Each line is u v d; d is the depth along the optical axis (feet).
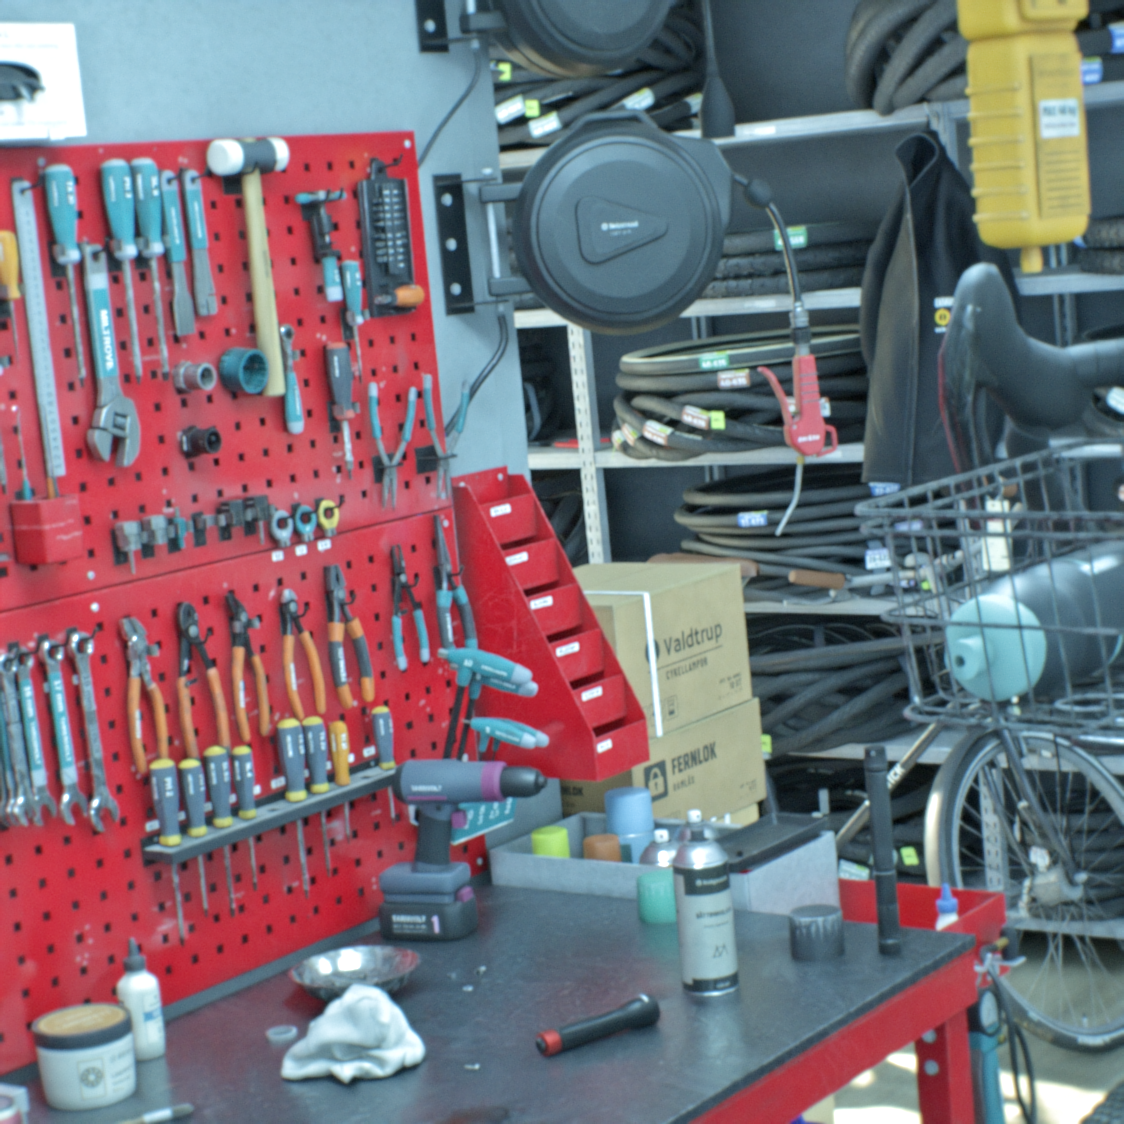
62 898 9.262
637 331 11.047
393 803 10.764
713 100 11.630
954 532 4.630
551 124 19.785
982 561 18.719
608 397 22.859
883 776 9.494
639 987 9.485
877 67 18.345
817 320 21.436
